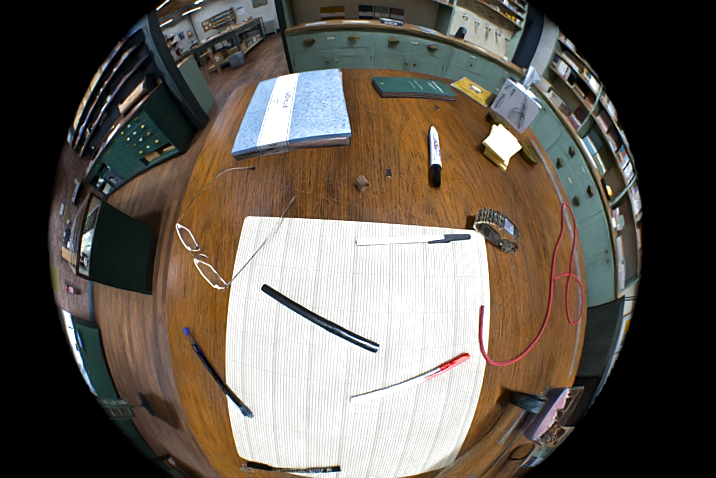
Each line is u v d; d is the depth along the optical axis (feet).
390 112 0.944
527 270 0.632
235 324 0.586
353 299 0.617
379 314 0.599
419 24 2.594
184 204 0.776
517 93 0.739
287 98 0.901
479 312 0.581
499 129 0.831
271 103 0.892
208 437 0.372
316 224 0.707
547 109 2.147
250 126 0.828
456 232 0.688
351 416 0.474
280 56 7.589
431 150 0.796
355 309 0.606
